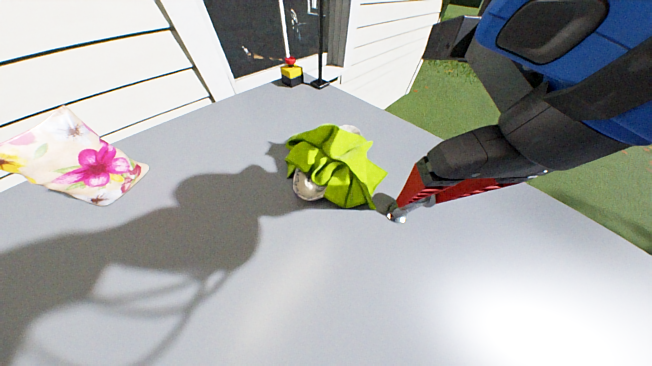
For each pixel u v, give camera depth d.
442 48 0.146
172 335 0.175
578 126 0.073
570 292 0.198
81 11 0.317
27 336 0.167
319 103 0.492
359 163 0.262
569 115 0.071
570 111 0.069
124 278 0.207
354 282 0.209
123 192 0.284
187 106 0.566
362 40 1.014
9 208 0.266
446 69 3.115
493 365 0.161
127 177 0.284
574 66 0.060
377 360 0.165
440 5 1.514
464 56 0.141
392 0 0.987
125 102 0.447
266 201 0.282
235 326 0.181
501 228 0.254
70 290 0.197
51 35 0.306
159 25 0.407
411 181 0.175
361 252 0.232
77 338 0.169
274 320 0.185
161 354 0.165
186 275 0.211
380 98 1.791
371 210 0.273
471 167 0.110
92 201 0.250
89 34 0.339
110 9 0.342
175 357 0.164
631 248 0.231
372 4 0.900
